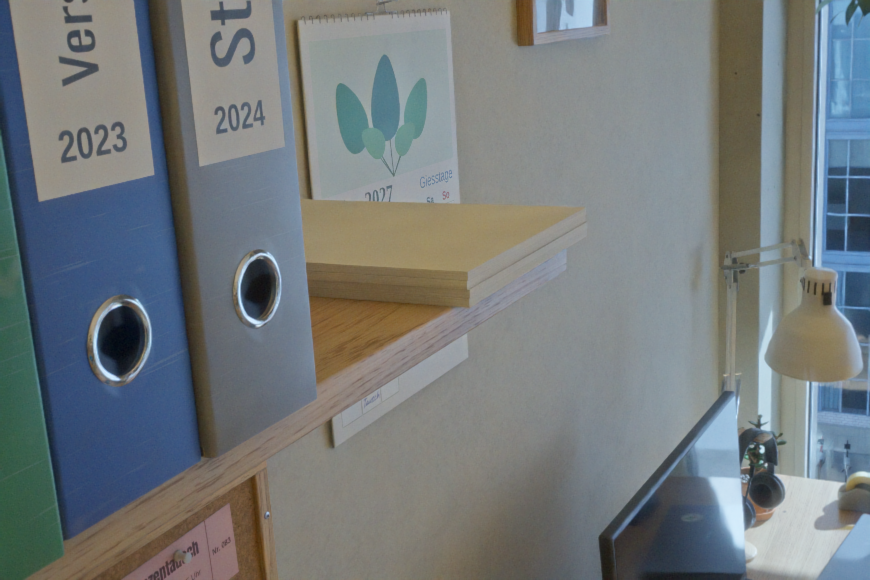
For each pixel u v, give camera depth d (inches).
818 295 73.62
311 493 42.09
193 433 17.63
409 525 49.26
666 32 79.12
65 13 14.71
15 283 13.88
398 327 24.68
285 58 18.87
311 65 39.88
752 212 95.01
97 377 15.63
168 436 17.09
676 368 87.16
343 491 44.13
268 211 18.71
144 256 16.37
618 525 52.03
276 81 18.67
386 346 23.48
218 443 17.92
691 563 61.09
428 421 50.26
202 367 17.53
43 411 14.46
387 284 26.78
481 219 31.91
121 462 16.19
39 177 14.48
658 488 56.35
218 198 17.53
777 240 101.95
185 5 16.55
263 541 38.47
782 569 81.87
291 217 19.32
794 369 74.19
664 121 80.06
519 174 57.59
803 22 99.41
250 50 18.00
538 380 61.71
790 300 105.99
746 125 93.47
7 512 13.99
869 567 79.53
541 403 62.33
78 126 15.04
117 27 15.59
